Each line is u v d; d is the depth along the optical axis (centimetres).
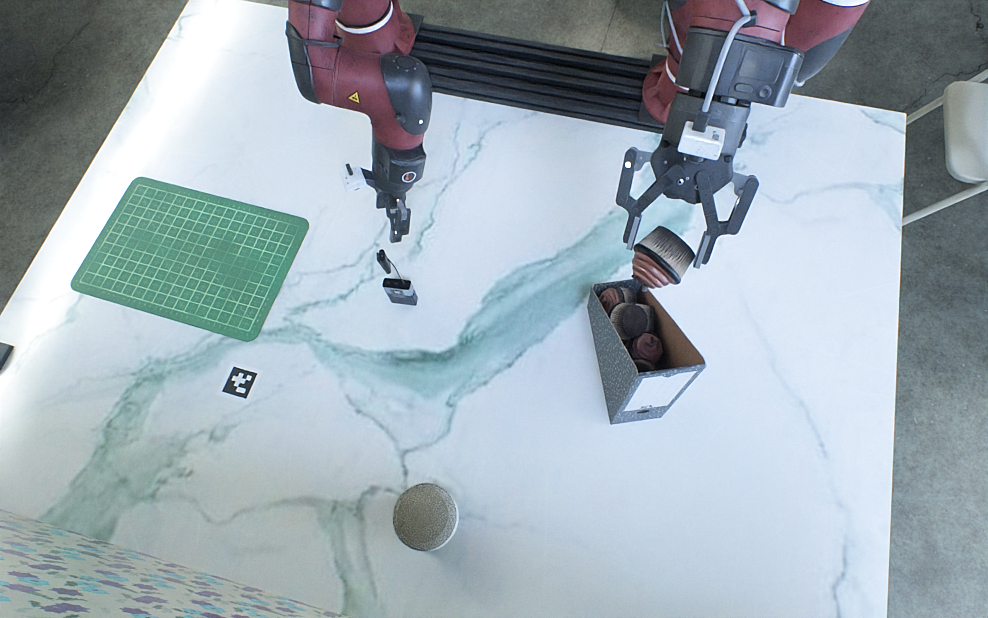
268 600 98.3
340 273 128.4
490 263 127.7
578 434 113.9
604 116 138.1
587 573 105.1
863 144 134.5
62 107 247.2
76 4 268.3
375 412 117.1
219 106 146.2
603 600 103.5
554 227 130.2
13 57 258.4
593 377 117.8
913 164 220.3
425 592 105.1
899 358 194.4
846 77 235.8
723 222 63.3
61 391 121.4
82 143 240.1
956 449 183.5
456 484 111.5
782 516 107.1
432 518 101.6
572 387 117.2
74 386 121.7
